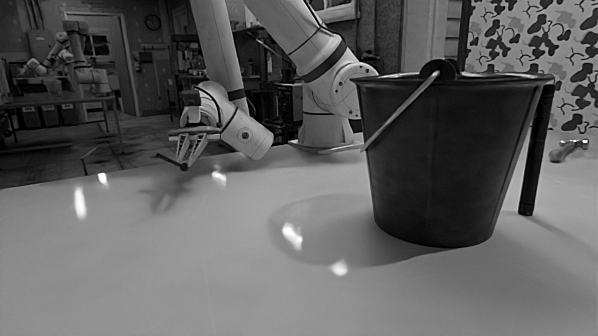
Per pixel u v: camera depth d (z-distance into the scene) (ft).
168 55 25.870
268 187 2.914
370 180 2.118
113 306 1.522
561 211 2.308
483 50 5.374
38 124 21.792
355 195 2.686
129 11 23.972
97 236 2.157
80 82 14.550
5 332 1.390
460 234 1.865
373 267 1.750
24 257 1.941
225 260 1.852
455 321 1.376
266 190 2.847
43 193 2.933
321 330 1.351
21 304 1.553
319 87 3.324
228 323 1.402
